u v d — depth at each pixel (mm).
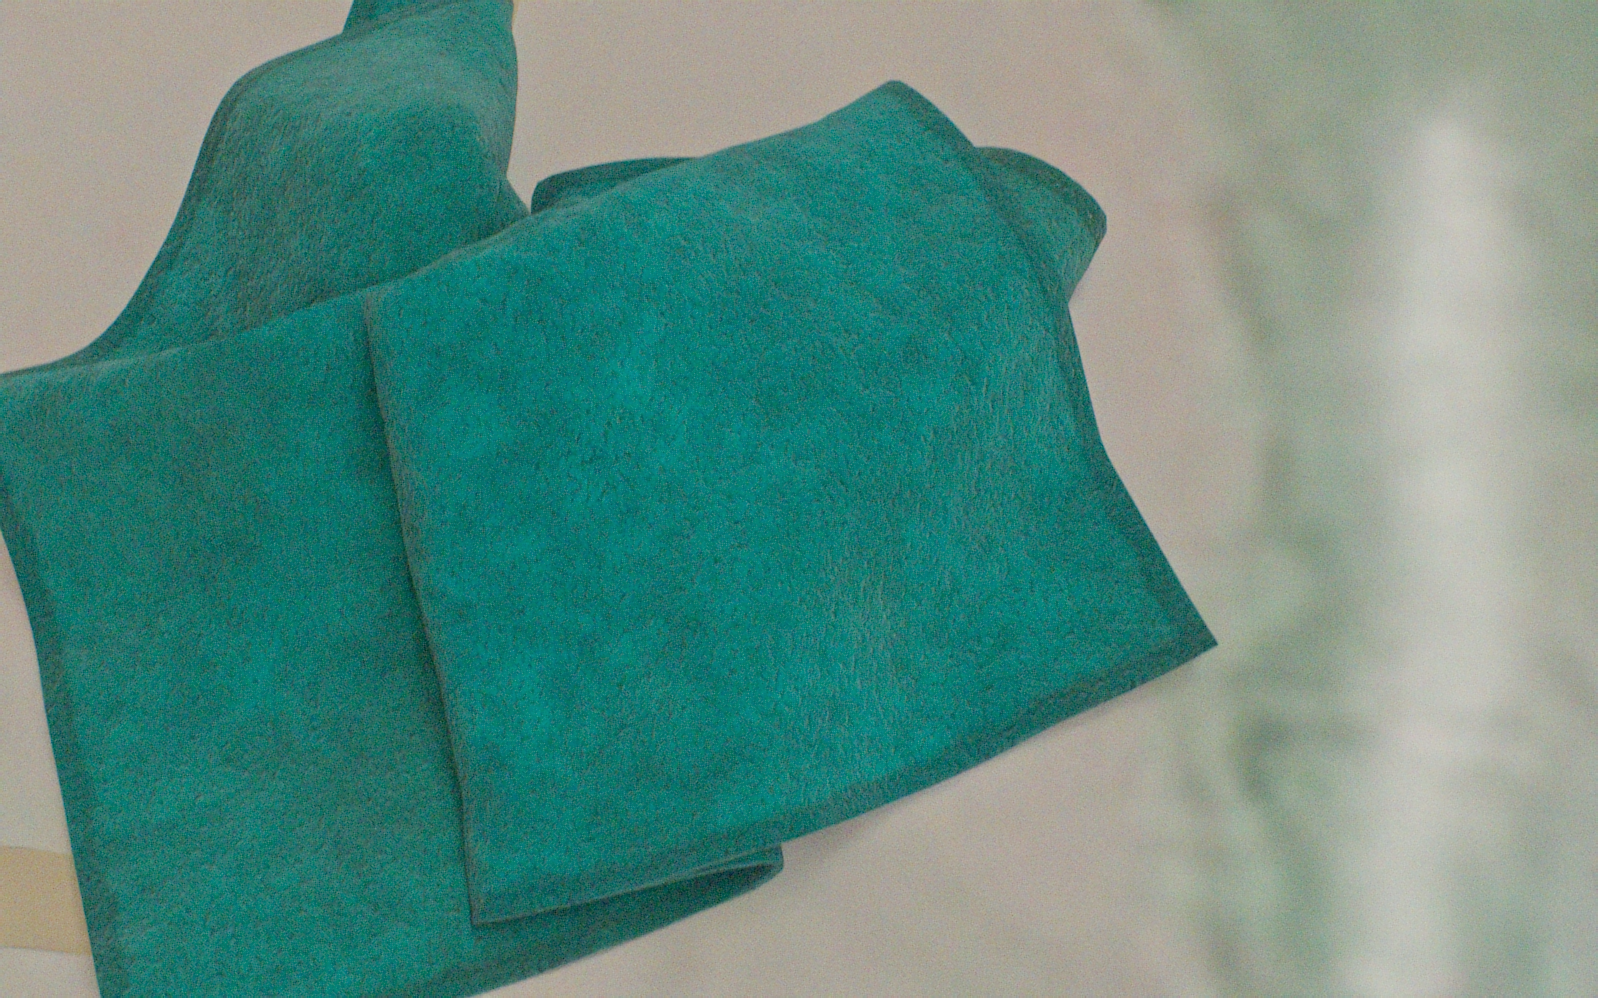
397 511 420
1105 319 453
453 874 406
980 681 420
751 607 404
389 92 438
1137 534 428
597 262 410
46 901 408
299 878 405
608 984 400
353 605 420
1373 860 407
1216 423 443
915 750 413
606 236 413
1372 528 433
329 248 435
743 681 401
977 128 471
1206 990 398
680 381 412
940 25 482
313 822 410
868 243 431
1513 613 426
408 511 410
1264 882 406
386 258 429
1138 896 405
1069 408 437
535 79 478
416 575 412
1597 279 454
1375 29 480
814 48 480
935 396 422
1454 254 457
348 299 418
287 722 419
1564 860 406
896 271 429
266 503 420
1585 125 469
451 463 406
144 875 406
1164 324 452
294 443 417
